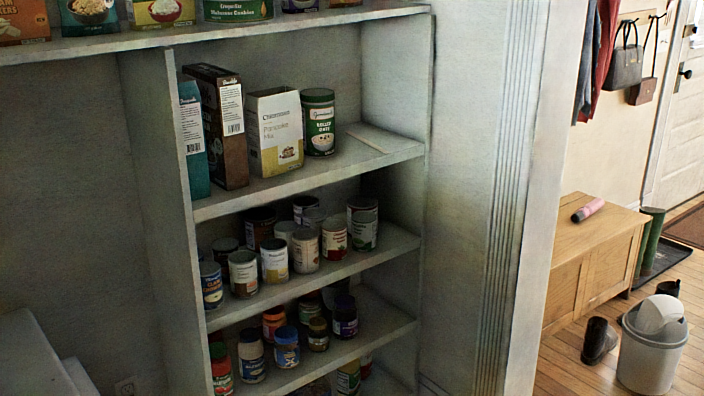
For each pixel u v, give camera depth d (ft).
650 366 8.063
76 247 5.612
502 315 6.275
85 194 5.509
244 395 6.110
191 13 4.920
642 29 10.379
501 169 5.805
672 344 7.856
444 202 6.600
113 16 4.592
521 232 5.878
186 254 5.127
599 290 9.607
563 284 8.825
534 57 5.197
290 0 5.434
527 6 5.138
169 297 5.781
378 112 6.813
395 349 7.741
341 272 6.216
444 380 7.394
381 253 6.492
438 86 6.232
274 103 5.376
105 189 5.606
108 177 5.588
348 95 6.979
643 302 8.325
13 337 4.844
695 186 13.874
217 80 4.906
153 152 5.110
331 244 6.236
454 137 6.243
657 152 12.021
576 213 9.403
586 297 9.354
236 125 5.135
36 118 5.064
